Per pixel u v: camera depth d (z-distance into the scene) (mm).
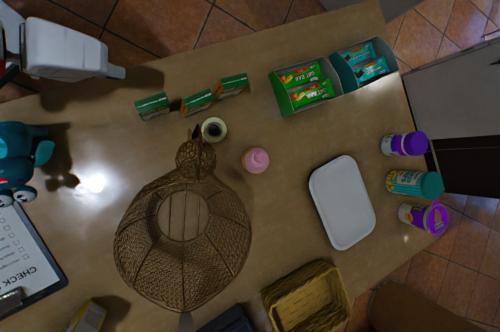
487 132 1449
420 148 602
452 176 1831
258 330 580
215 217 539
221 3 1427
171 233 510
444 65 1506
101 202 468
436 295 2077
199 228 528
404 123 706
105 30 1246
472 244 2206
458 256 2151
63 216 449
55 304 449
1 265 419
